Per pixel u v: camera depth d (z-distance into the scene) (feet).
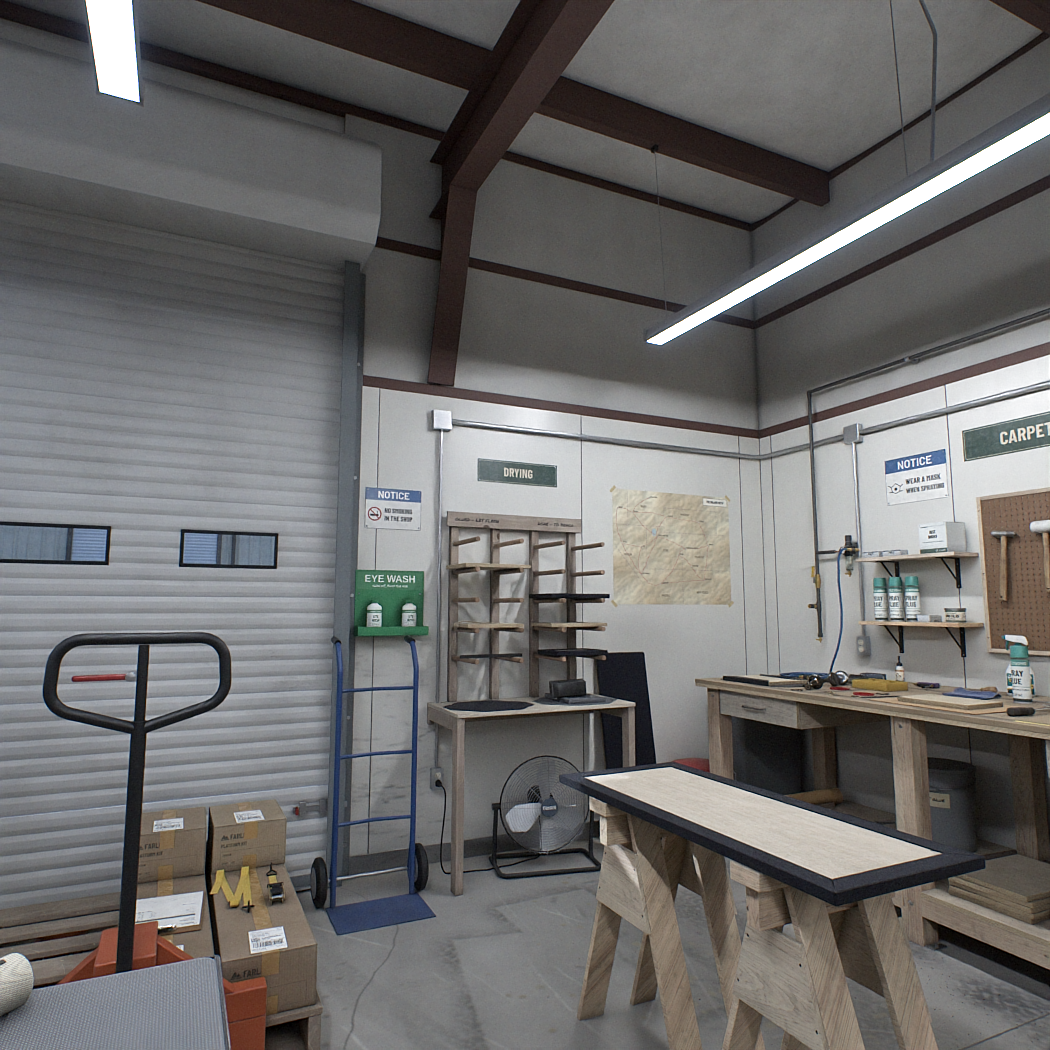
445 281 12.481
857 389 13.842
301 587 11.382
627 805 6.367
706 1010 7.604
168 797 10.244
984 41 11.245
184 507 10.776
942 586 12.080
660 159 14.061
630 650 14.085
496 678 12.680
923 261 12.722
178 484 10.819
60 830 9.645
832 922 5.657
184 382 11.012
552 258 14.282
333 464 11.848
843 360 14.175
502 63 10.899
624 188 15.224
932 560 12.264
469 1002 7.752
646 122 12.771
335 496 11.805
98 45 5.956
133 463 10.583
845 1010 4.805
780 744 14.058
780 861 4.929
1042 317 10.889
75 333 10.452
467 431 13.074
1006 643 10.681
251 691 10.892
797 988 4.863
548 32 8.948
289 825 10.866
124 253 10.867
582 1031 7.225
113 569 10.292
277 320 11.744
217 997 2.255
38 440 10.105
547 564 13.495
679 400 15.289
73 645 5.471
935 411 12.231
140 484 10.588
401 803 11.861
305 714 11.152
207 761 10.513
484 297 13.535
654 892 6.563
